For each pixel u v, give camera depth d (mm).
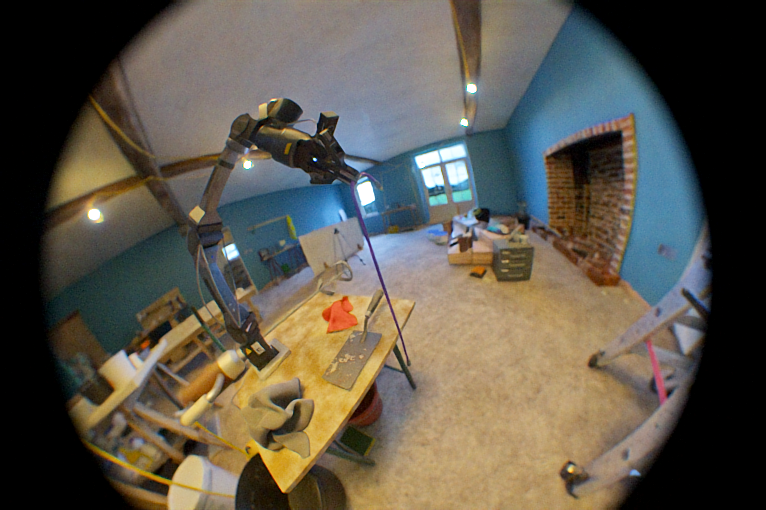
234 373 293
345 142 2590
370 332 409
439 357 819
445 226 3134
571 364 320
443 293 1399
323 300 681
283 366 351
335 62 609
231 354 314
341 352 360
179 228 1603
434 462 308
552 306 686
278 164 2384
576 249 869
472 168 3326
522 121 1251
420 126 2427
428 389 657
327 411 219
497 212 3531
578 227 1111
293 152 188
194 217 178
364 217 6205
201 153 837
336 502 160
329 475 274
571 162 828
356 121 1893
